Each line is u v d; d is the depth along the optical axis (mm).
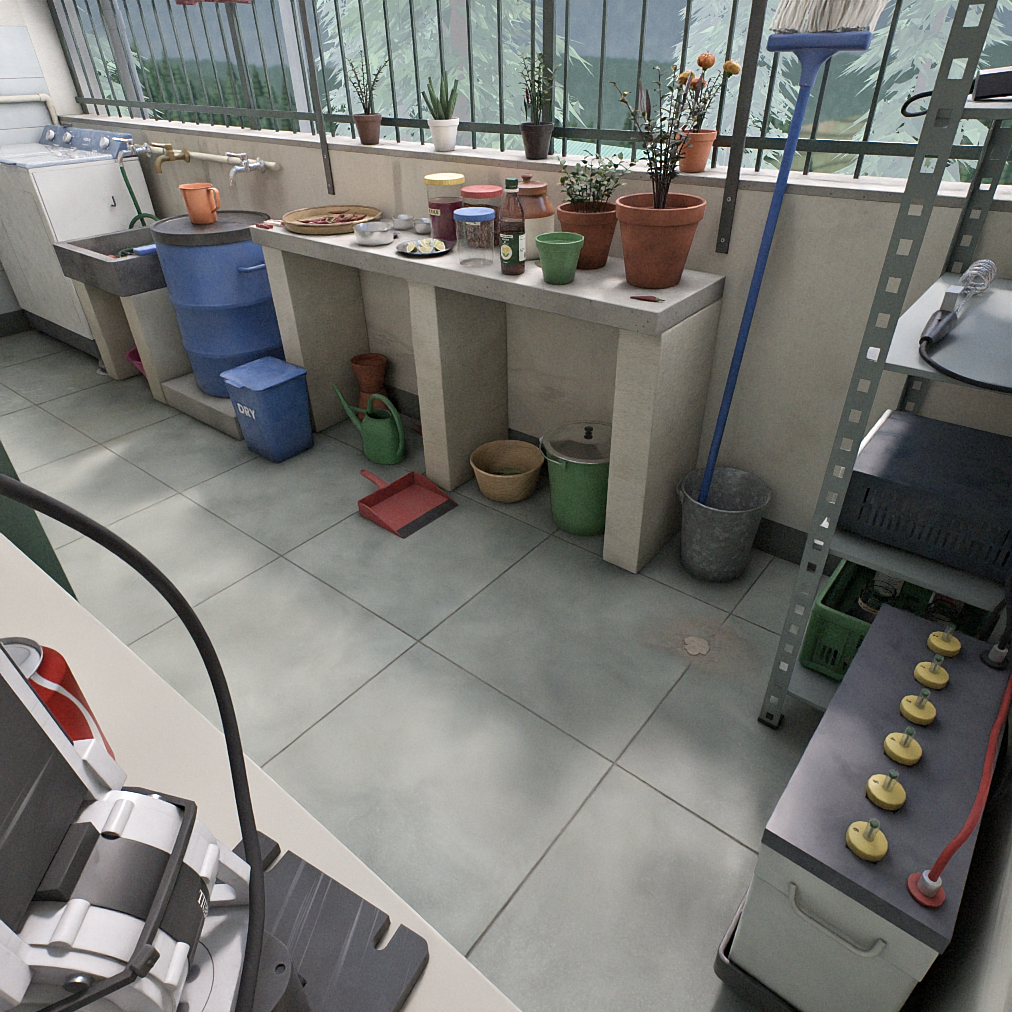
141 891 232
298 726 1496
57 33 3369
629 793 1346
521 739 1455
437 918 1163
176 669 1644
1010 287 1287
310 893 375
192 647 1703
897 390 1559
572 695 1550
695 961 1103
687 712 1505
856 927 811
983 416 1477
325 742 1460
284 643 1706
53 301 3245
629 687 1566
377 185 2296
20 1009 209
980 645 1071
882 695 994
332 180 2417
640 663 1625
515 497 2189
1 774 207
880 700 986
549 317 2084
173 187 3091
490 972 1095
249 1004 274
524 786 1363
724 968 1008
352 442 2571
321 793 1361
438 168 2104
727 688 1558
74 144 3214
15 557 648
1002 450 1208
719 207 1629
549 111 1866
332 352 2569
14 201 3005
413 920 372
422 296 1944
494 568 1932
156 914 226
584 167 1721
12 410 2861
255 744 1461
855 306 1538
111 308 2970
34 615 581
